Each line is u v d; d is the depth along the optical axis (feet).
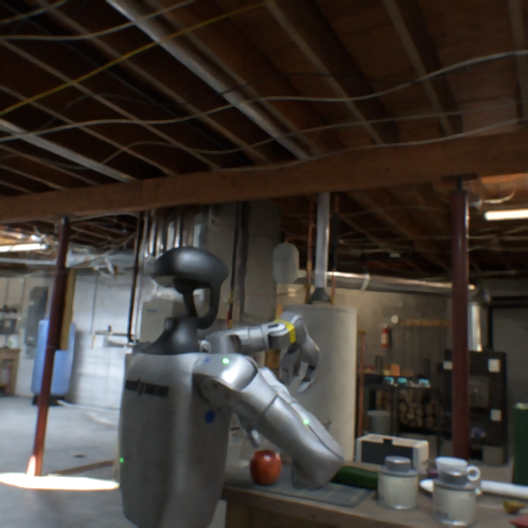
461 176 10.173
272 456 3.629
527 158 9.614
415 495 3.333
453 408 9.553
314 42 7.653
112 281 30.876
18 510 11.502
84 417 25.477
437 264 28.643
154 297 14.133
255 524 3.613
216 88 9.169
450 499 3.060
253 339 3.900
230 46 8.179
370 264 27.828
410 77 9.627
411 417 26.644
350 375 12.079
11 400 30.332
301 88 10.276
